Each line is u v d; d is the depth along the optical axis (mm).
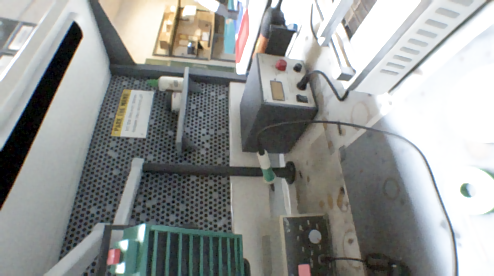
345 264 355
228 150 615
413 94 253
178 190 532
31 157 329
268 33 491
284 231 376
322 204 440
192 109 648
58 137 396
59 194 406
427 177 230
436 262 212
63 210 422
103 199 479
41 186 355
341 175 389
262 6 968
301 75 506
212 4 1397
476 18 193
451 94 191
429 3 179
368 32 237
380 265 279
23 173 315
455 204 193
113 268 201
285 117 478
